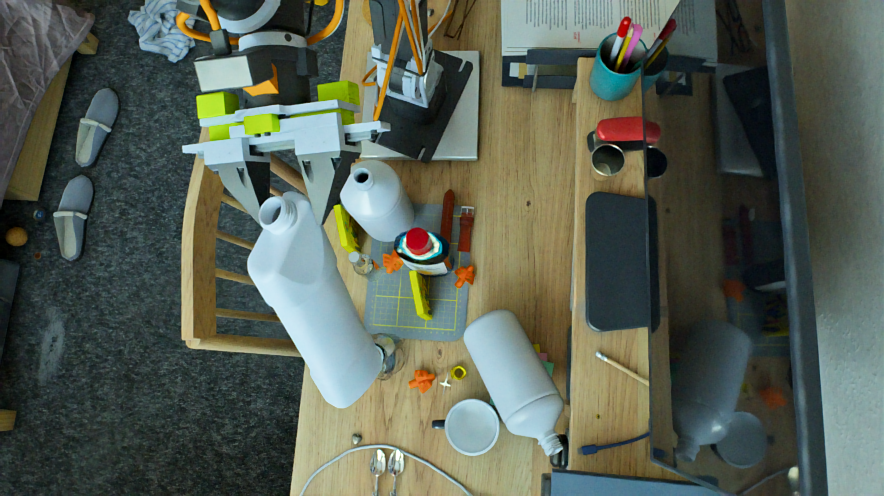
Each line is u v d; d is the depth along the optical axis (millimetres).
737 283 490
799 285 409
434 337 958
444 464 914
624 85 846
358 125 462
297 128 468
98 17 2046
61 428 1717
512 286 971
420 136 1016
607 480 711
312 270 515
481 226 998
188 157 1889
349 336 588
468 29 1087
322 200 486
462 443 896
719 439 506
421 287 908
